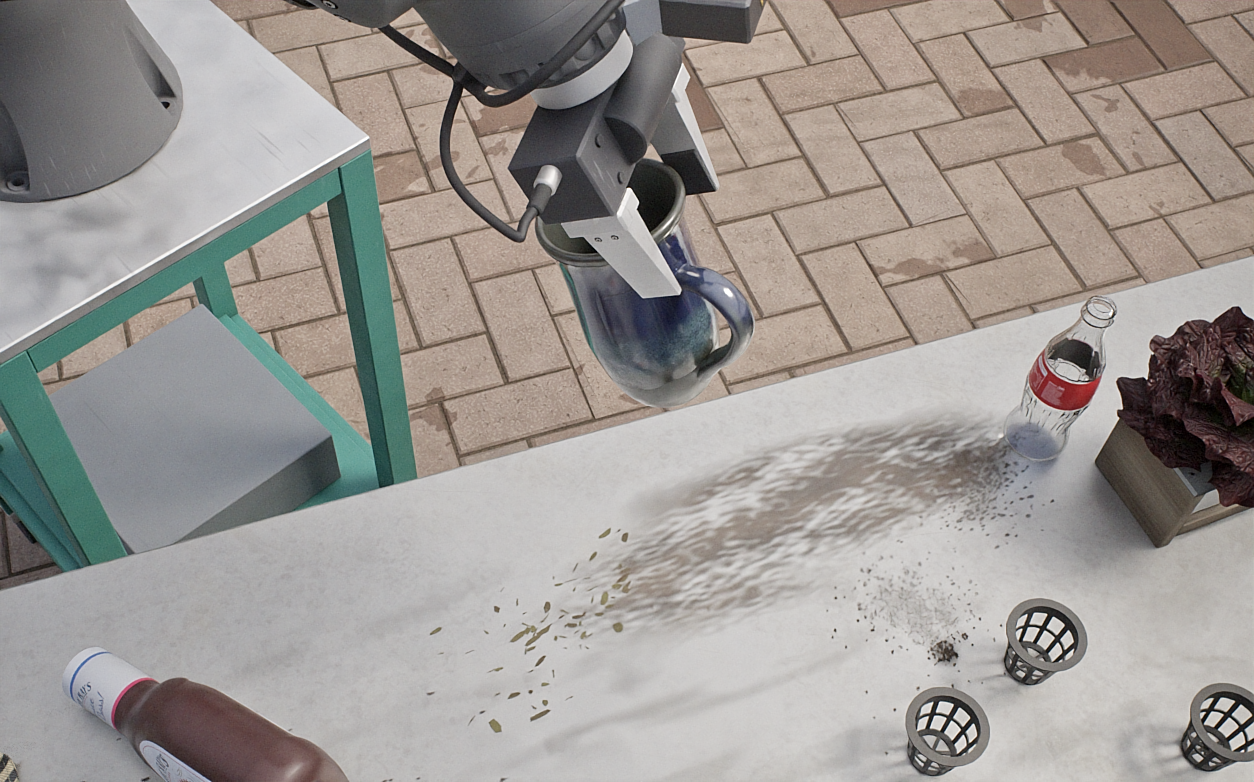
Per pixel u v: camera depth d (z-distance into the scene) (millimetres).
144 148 1299
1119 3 2832
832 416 1172
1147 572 1096
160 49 1346
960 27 2773
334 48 2673
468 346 2273
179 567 1069
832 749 1004
